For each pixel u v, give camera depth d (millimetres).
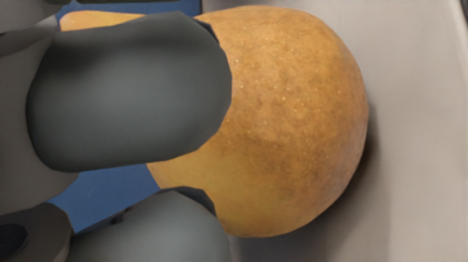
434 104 200
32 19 83
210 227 114
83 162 104
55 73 97
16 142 99
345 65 187
